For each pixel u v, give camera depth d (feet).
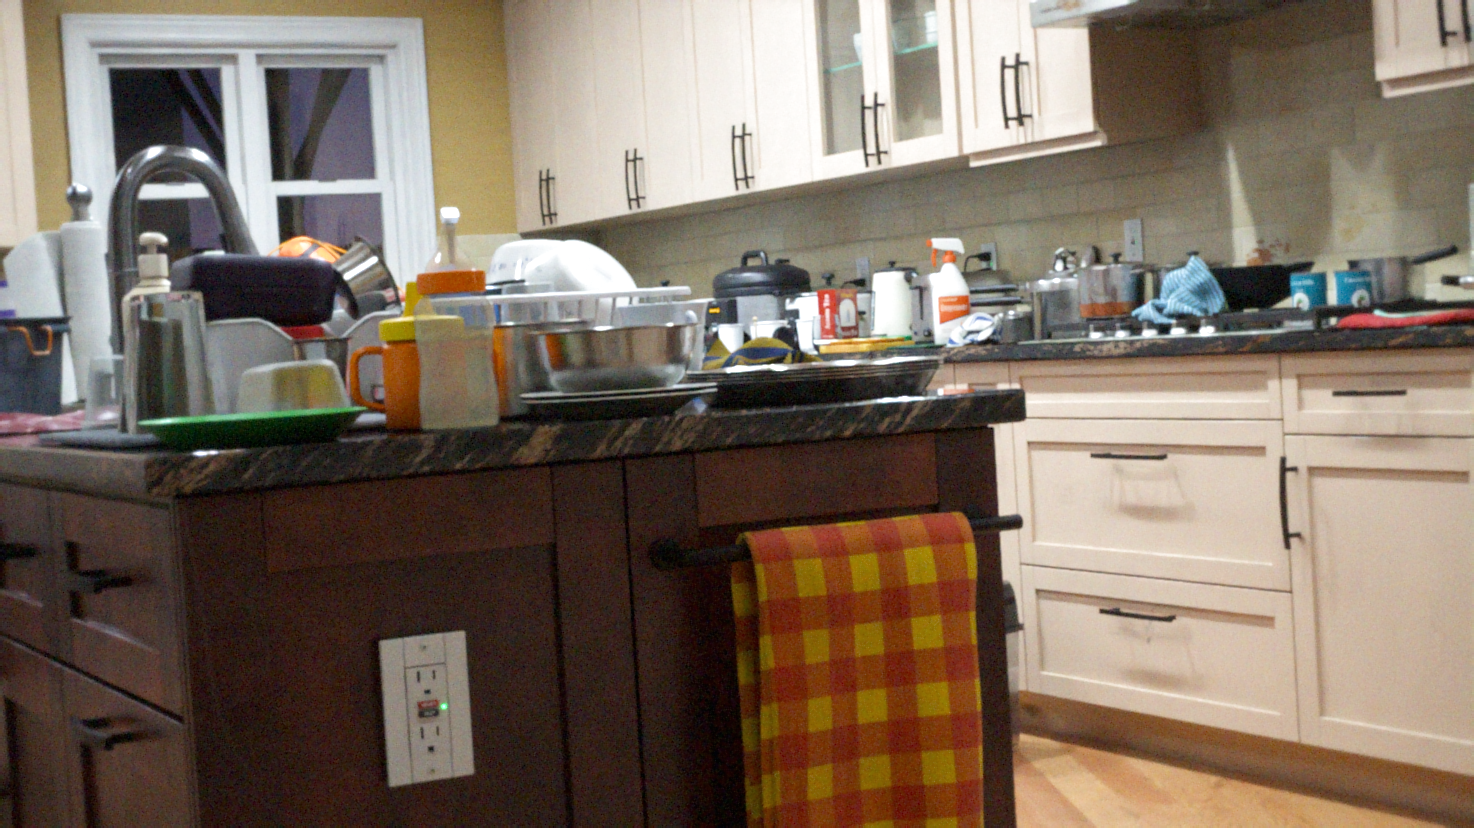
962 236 21.268
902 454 6.568
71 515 6.715
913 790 6.251
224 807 5.652
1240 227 17.838
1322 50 16.891
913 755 6.255
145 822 6.254
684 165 23.853
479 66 27.736
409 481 5.875
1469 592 13.340
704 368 7.480
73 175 25.418
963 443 6.664
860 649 6.220
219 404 8.042
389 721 5.833
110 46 25.760
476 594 5.988
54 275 11.811
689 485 6.249
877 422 6.447
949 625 6.313
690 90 23.614
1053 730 17.632
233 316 7.934
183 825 5.764
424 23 27.408
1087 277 16.983
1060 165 19.847
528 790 6.058
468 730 5.933
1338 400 14.195
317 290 8.047
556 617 6.094
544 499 6.050
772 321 22.567
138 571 6.120
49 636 7.134
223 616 5.650
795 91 21.746
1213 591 15.341
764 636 6.063
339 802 5.816
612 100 25.357
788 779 6.090
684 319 7.732
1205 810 14.595
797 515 6.407
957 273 18.909
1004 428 17.384
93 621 6.669
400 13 27.267
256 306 7.961
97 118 25.695
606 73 25.446
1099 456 16.149
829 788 6.175
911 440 6.582
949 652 6.302
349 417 5.889
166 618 5.770
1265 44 17.434
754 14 22.351
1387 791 14.454
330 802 5.805
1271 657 14.914
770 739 6.084
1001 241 20.717
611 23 25.242
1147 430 15.848
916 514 6.621
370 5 27.093
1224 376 15.133
